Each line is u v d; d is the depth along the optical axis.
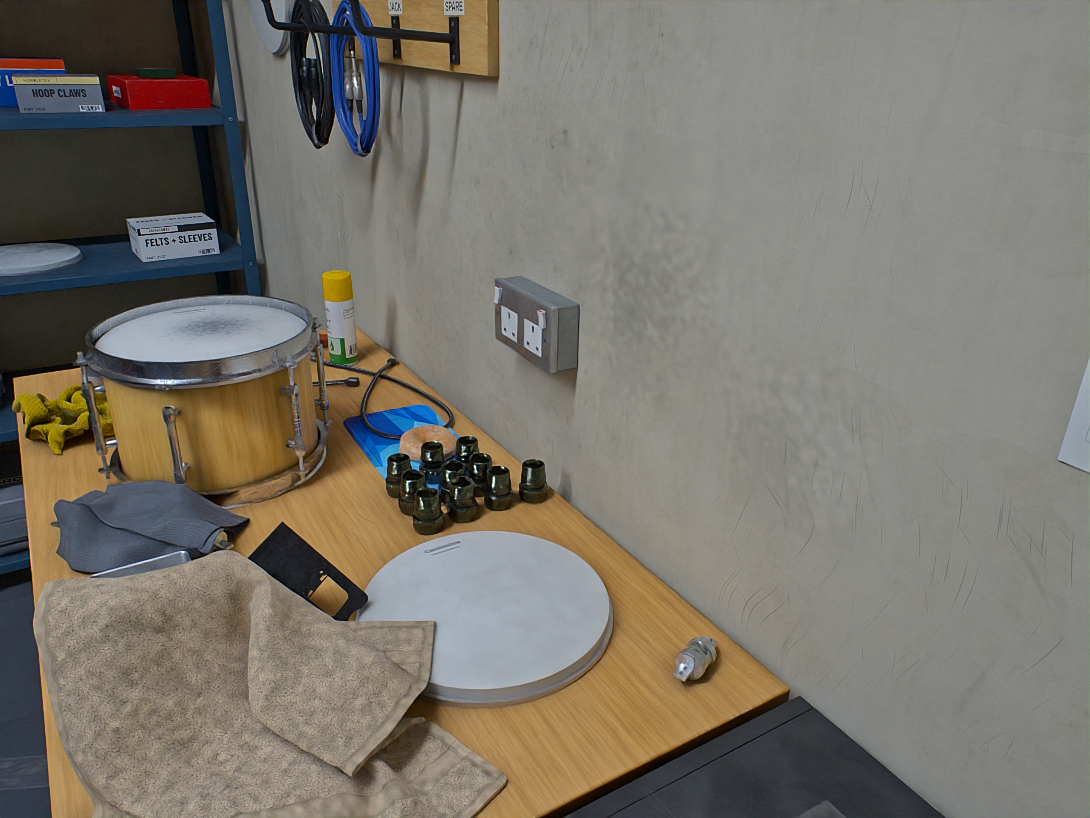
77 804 0.667
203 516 0.985
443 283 1.349
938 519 0.641
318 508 1.069
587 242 0.972
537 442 1.180
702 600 0.920
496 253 1.171
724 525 0.861
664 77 0.804
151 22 2.424
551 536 1.019
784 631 0.816
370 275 1.644
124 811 0.631
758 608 0.842
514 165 1.080
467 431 1.278
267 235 2.302
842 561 0.733
